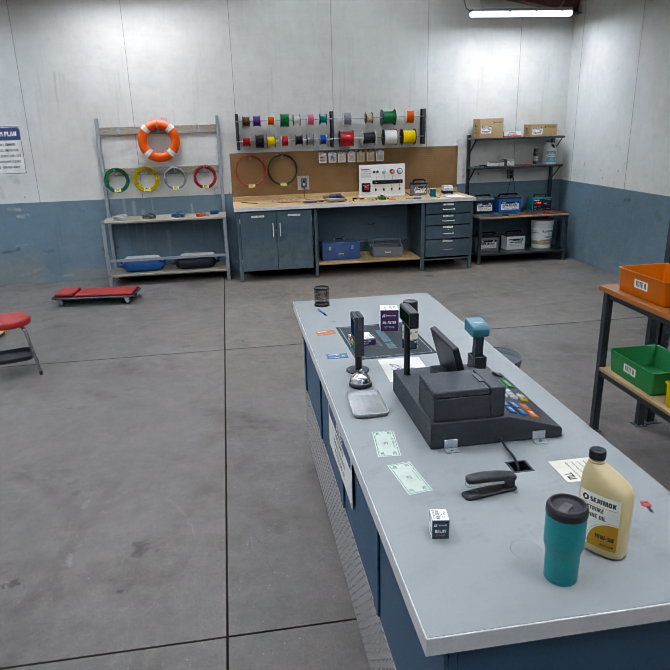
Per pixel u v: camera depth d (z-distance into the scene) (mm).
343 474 2359
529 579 1329
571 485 1662
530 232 8981
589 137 8049
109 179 7907
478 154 8532
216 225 8276
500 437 1874
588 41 7912
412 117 8069
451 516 1547
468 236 8117
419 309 3242
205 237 8301
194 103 7794
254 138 8027
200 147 7959
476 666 1256
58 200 7889
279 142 8088
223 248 8380
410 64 8048
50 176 7792
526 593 1290
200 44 7607
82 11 7314
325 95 8003
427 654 1196
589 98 7984
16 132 7583
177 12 7467
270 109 7952
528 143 8593
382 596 1852
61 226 7983
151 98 7703
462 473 1733
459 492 1646
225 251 7902
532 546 1431
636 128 7120
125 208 8037
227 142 7991
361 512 2100
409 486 1679
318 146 8178
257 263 7798
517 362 3852
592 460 1368
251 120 7844
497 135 8224
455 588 1310
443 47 8048
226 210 8238
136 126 7771
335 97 8028
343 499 2440
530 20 8113
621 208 7497
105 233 7615
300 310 3286
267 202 8027
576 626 1234
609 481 1339
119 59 7521
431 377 1922
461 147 8468
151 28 7475
